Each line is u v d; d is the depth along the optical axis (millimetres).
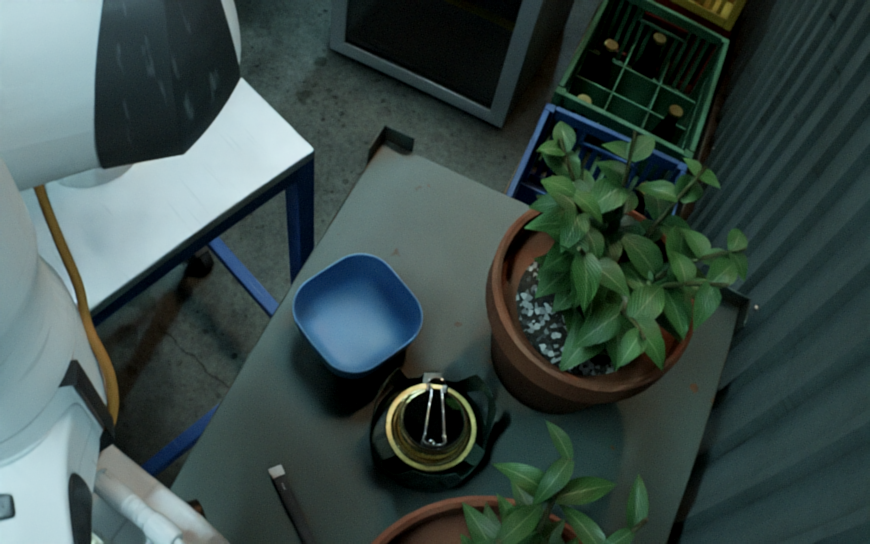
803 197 967
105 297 779
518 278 661
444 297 758
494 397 719
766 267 991
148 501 306
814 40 1166
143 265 802
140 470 315
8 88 235
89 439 276
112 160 278
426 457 642
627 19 1941
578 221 517
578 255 511
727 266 526
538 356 589
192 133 283
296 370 706
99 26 239
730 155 1574
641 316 528
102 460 314
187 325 1593
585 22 2146
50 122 249
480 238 793
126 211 827
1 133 242
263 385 695
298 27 1998
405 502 665
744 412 850
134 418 1488
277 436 676
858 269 667
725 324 786
